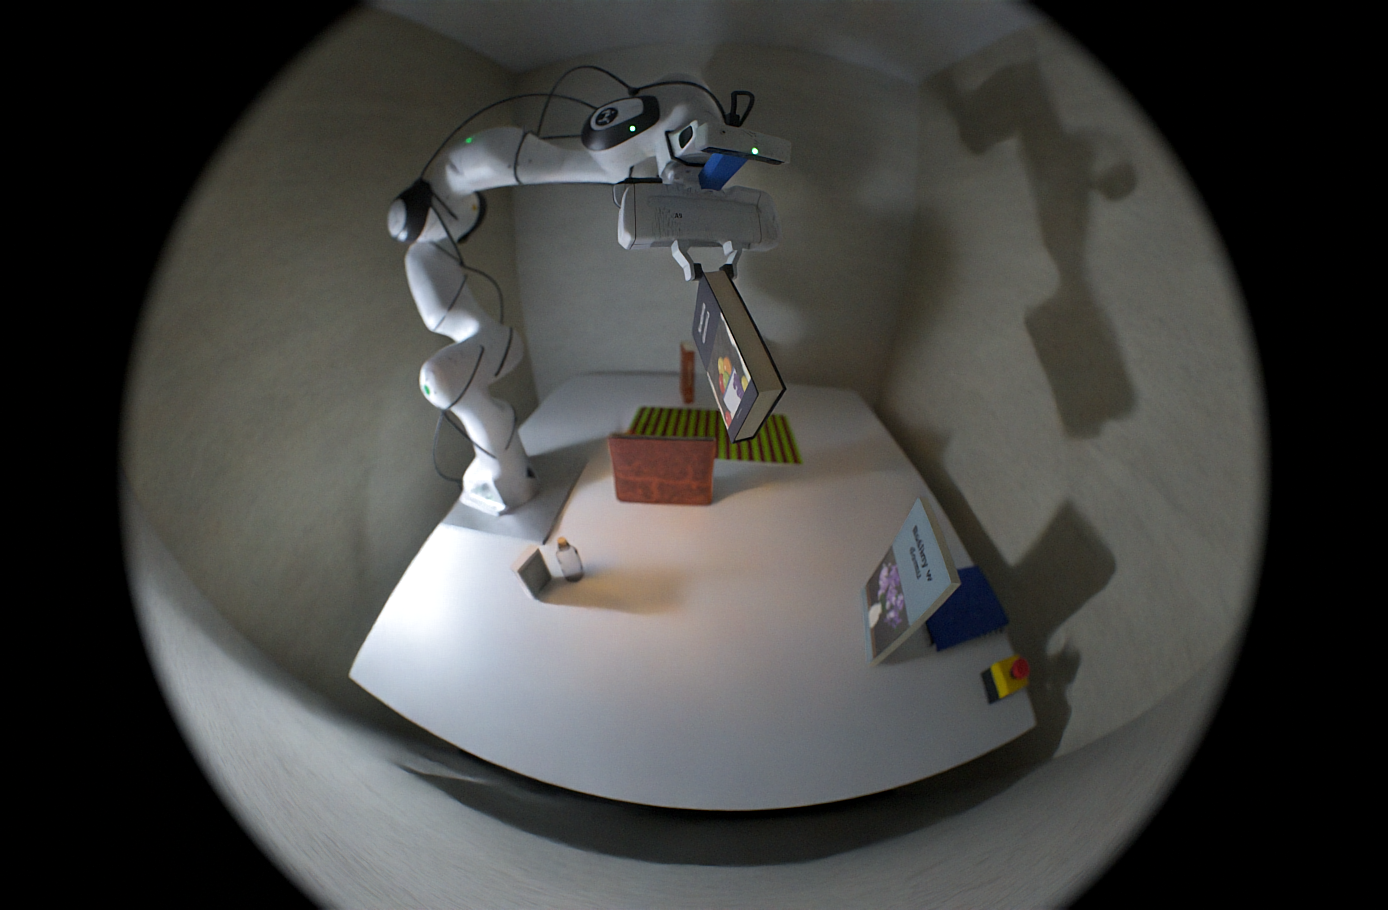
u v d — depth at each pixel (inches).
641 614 20.28
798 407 46.00
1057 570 16.38
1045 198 11.27
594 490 30.22
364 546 23.18
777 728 14.17
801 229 41.54
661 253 45.96
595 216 42.04
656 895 5.50
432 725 11.55
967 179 21.26
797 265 45.35
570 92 26.66
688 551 24.82
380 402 25.10
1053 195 10.06
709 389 49.89
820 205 38.53
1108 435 11.62
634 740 13.56
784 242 43.26
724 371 13.60
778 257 44.92
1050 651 14.46
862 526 27.00
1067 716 9.24
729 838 16.82
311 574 15.43
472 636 17.28
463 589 20.15
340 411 19.59
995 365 26.17
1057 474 17.80
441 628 17.18
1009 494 24.47
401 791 6.81
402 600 18.12
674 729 14.24
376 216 16.39
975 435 30.63
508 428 24.52
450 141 20.24
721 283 12.77
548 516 26.67
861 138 29.54
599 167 14.01
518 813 13.49
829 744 13.02
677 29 17.22
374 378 23.64
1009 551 23.44
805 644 18.48
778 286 47.91
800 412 44.70
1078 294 12.22
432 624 17.24
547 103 9.88
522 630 18.36
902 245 39.94
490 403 21.89
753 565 23.81
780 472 33.22
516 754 11.75
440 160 10.22
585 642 18.29
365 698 17.97
